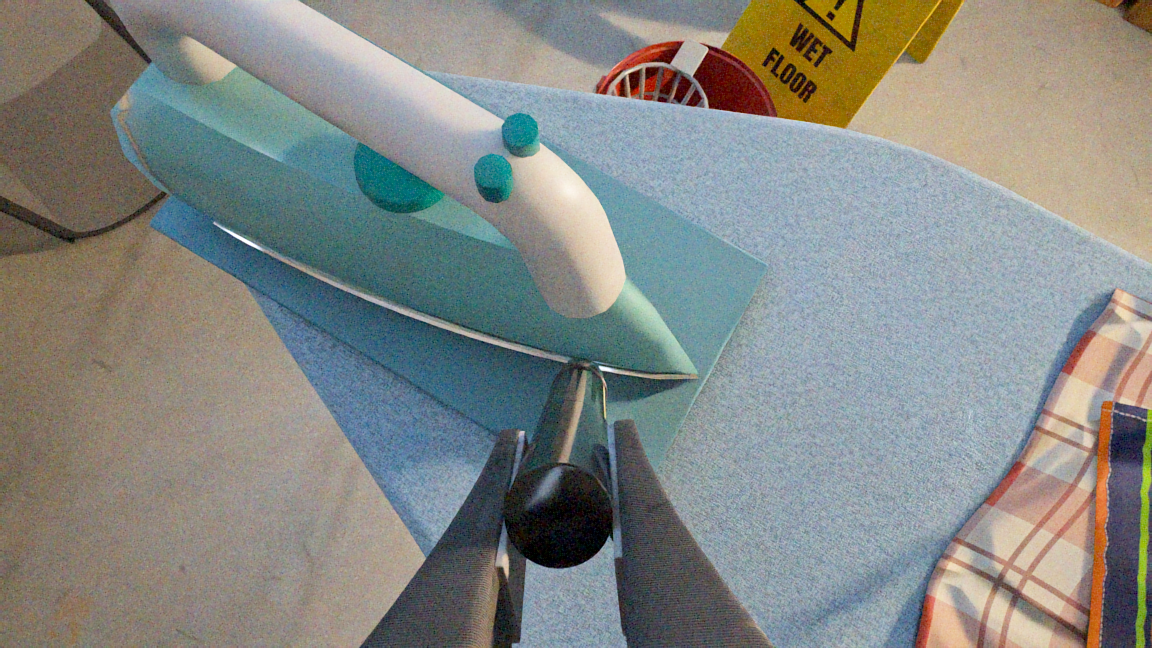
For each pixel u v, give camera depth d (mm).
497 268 274
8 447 1172
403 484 329
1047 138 1359
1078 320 357
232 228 328
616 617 320
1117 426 344
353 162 275
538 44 1366
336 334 337
